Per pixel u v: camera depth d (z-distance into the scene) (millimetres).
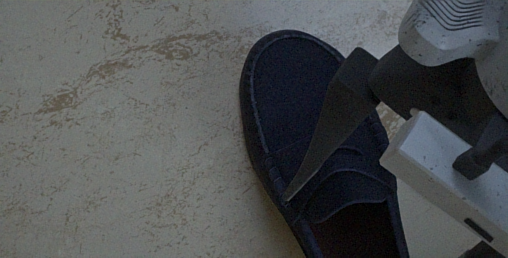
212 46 849
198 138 840
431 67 646
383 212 811
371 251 805
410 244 829
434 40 581
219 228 832
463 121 642
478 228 585
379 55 846
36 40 851
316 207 763
